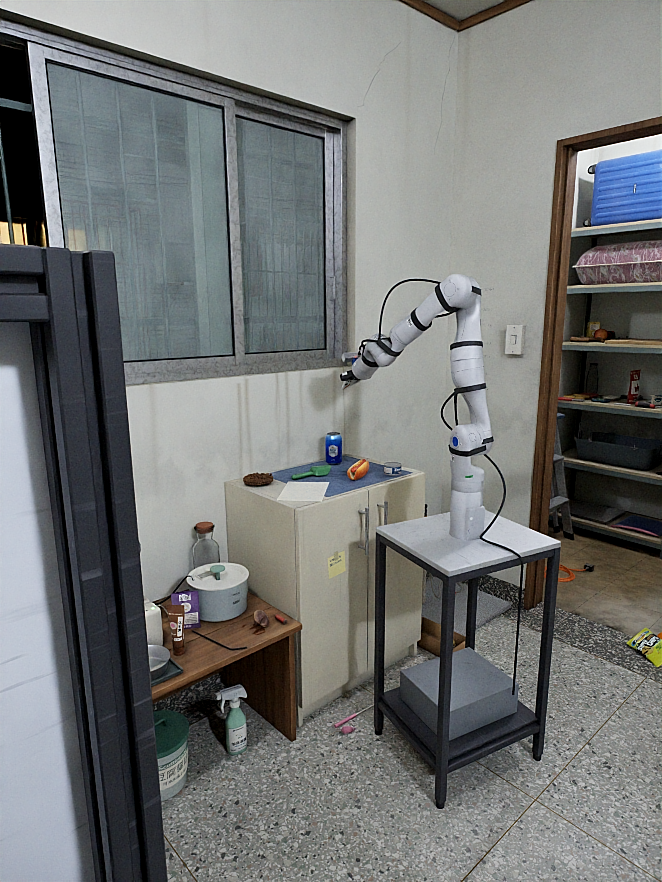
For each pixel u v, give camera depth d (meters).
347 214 2.317
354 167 2.252
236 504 2.022
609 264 3.236
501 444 2.678
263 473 2.069
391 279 2.484
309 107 2.096
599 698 2.083
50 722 0.402
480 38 2.453
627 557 3.279
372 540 2.019
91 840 0.427
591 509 3.729
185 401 1.912
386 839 1.529
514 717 1.770
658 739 1.881
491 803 1.640
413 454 2.776
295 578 1.825
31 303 0.311
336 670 1.998
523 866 1.452
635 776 1.732
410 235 2.521
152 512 1.895
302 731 1.927
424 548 1.599
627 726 1.941
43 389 0.346
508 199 2.470
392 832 1.550
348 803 1.643
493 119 2.465
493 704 1.733
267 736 1.905
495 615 2.628
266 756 1.819
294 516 1.780
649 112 2.032
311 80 2.048
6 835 0.394
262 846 1.511
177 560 1.987
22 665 0.383
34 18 1.459
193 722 1.973
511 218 2.473
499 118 2.444
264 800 1.654
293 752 1.835
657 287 3.058
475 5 2.366
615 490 3.782
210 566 1.939
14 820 0.396
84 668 0.374
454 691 1.736
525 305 2.486
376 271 2.415
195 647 1.673
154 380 1.879
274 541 1.880
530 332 2.488
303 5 1.979
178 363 1.936
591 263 3.321
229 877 1.429
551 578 1.656
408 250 2.527
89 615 0.361
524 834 1.542
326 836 1.539
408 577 2.196
